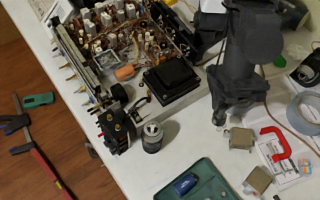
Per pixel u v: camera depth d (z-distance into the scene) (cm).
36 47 84.6
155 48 80.4
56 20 79.1
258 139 74.9
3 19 165.7
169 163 69.6
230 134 72.9
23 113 151.8
